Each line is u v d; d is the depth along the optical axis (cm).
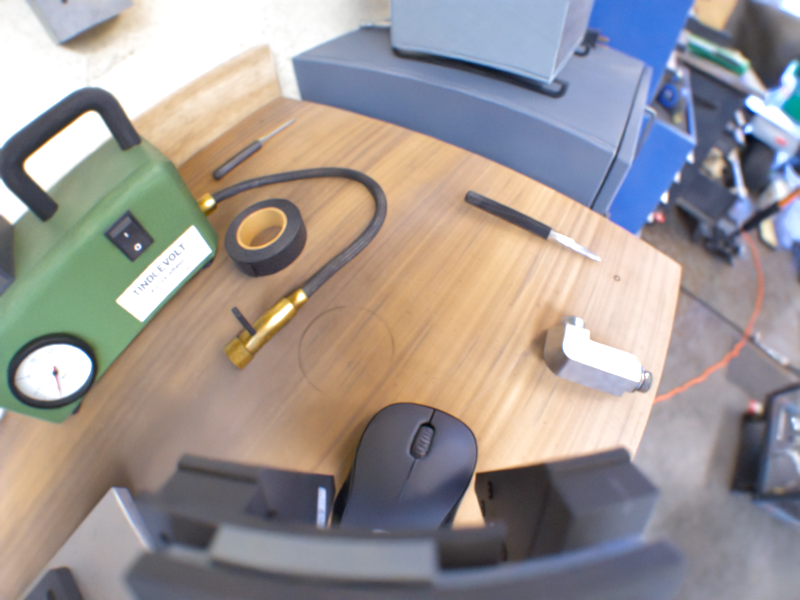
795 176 186.6
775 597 57.0
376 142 30.7
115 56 19.5
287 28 33.4
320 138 31.6
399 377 19.6
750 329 113.1
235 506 5.9
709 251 136.6
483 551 5.1
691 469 87.4
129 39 19.6
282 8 30.8
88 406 18.0
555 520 6.4
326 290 22.5
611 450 7.4
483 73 30.5
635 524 5.8
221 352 20.4
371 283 22.7
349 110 39.6
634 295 21.8
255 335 19.4
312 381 19.5
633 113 29.2
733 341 110.2
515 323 21.0
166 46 23.1
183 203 18.2
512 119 28.2
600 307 21.4
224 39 27.9
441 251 23.9
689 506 80.9
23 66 13.5
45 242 12.5
